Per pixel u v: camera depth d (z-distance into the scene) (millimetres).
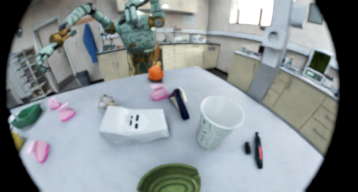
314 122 388
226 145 181
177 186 100
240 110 139
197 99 338
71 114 236
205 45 2290
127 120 203
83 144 167
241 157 149
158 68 434
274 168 101
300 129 562
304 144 104
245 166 129
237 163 140
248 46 1654
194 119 259
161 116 242
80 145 162
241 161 141
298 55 736
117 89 407
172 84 438
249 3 1322
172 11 1949
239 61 1475
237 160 145
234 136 198
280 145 139
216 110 188
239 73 1538
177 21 2261
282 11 128
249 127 213
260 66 272
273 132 178
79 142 168
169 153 177
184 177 102
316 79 425
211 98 175
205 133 149
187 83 445
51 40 157
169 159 165
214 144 157
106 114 196
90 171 118
